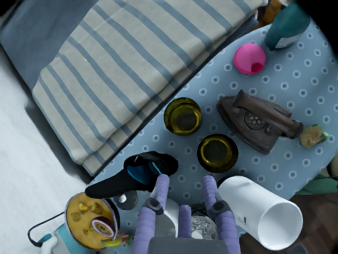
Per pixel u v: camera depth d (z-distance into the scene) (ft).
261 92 1.260
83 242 1.129
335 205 3.425
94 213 1.088
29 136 3.054
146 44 2.606
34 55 3.653
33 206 2.214
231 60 1.303
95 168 3.215
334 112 1.119
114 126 2.829
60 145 3.595
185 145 1.435
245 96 0.956
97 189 0.788
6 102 3.135
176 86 2.741
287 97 1.212
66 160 3.415
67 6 3.349
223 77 1.327
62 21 3.418
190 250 0.214
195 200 1.438
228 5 2.250
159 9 2.521
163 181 0.585
